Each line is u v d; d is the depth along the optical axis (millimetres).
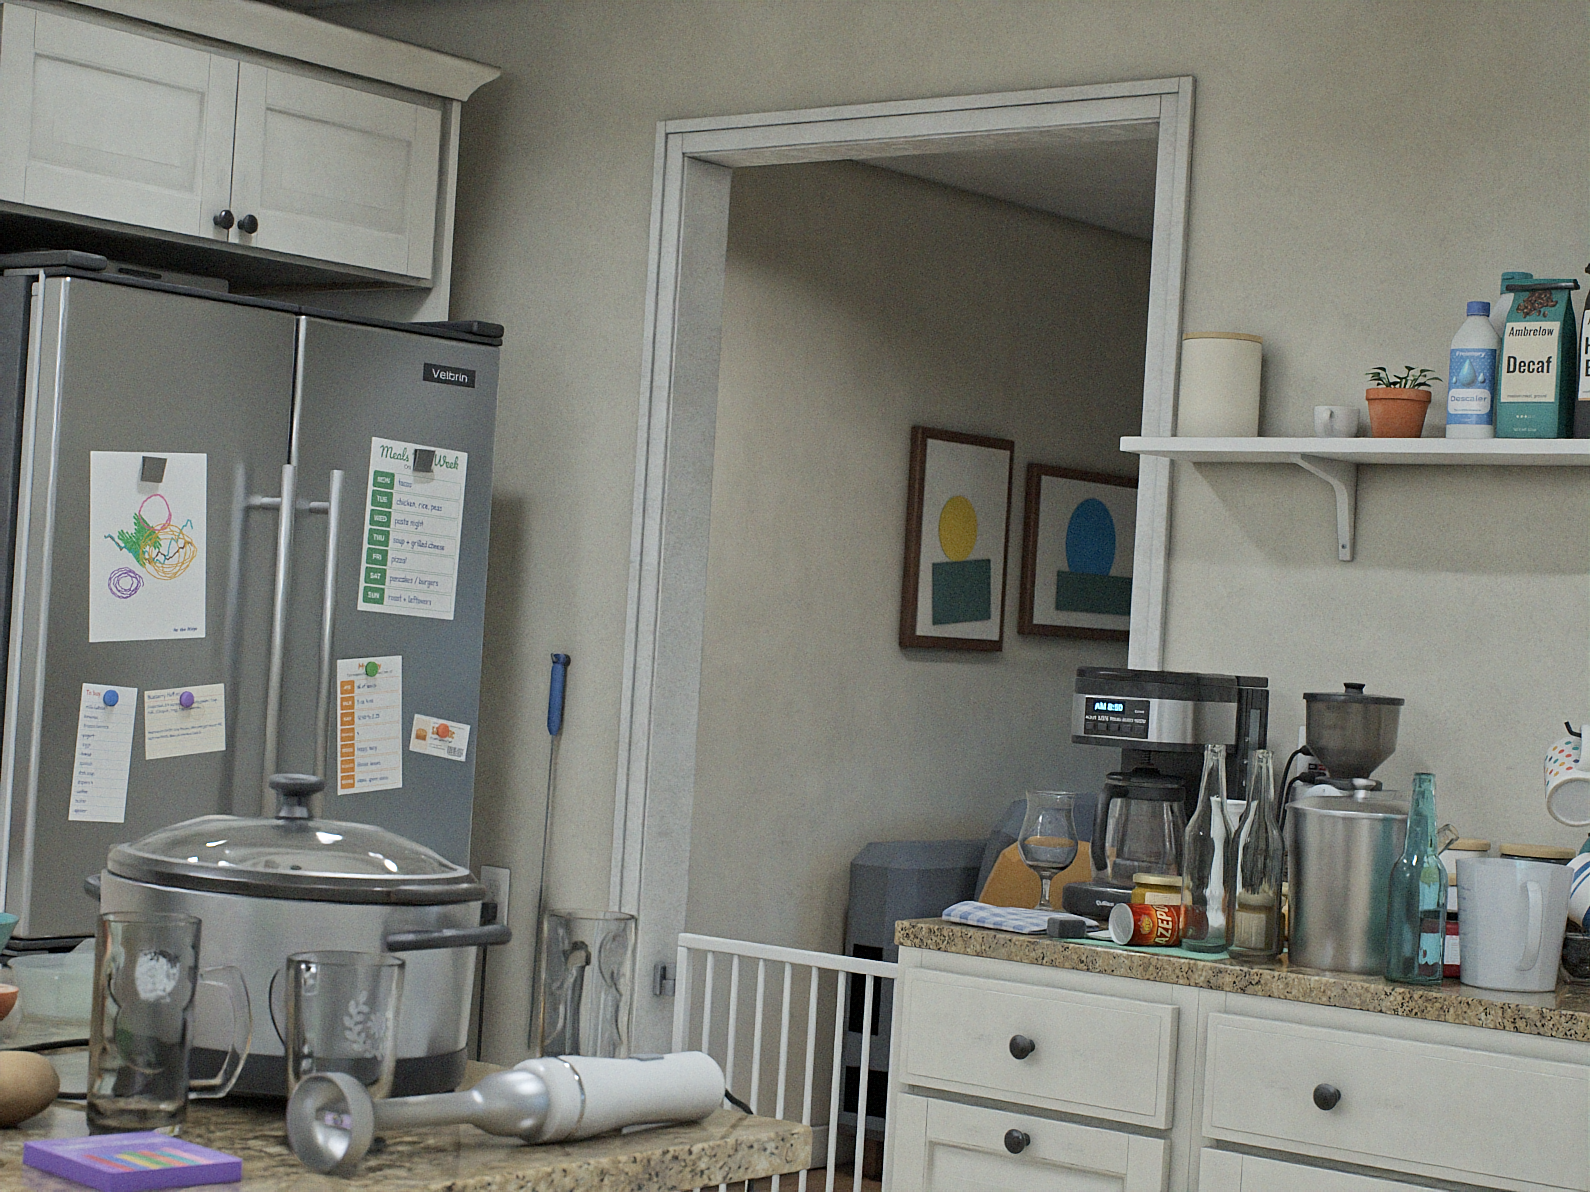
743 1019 6814
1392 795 3990
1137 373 8057
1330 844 3551
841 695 7061
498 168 5302
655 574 5006
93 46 4449
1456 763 4071
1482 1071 3317
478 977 5235
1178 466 4376
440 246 5051
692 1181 2087
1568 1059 3276
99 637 4271
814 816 6996
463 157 5360
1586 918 3641
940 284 7316
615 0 5142
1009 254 7549
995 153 6803
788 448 6864
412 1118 1950
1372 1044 3406
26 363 4265
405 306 5098
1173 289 4378
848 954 6957
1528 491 4024
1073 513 7766
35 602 4202
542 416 5203
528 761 5183
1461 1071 3333
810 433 6927
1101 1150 3630
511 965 5185
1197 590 4345
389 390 4705
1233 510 4313
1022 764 7686
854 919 6938
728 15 4976
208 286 4754
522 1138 2056
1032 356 7650
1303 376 4251
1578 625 3969
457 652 4849
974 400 7451
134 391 4304
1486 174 4086
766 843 6856
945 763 7412
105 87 4474
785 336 6840
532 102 5257
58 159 4414
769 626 6834
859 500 7088
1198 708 4003
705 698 6662
